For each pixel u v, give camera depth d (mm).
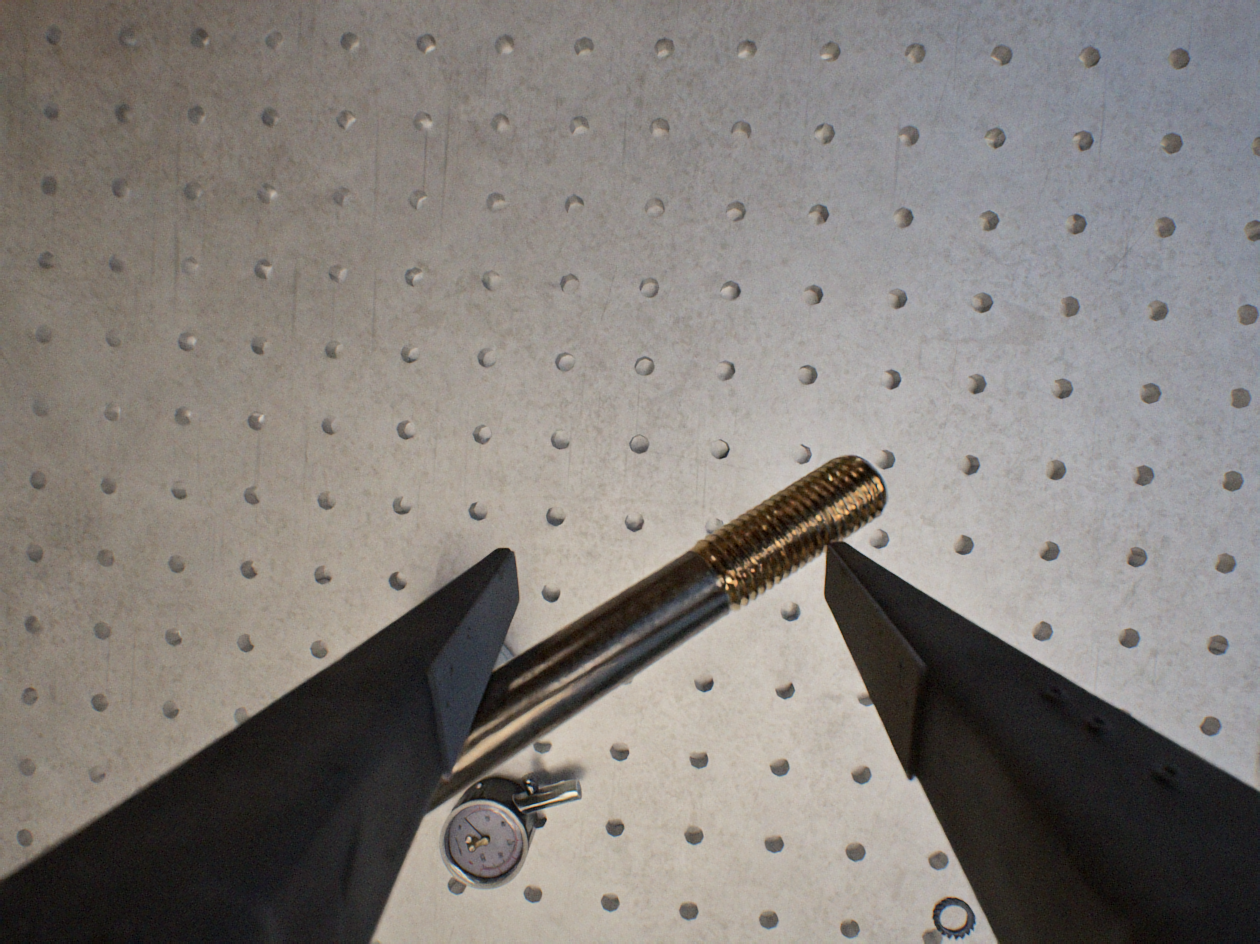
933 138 380
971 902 389
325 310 408
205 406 415
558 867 406
